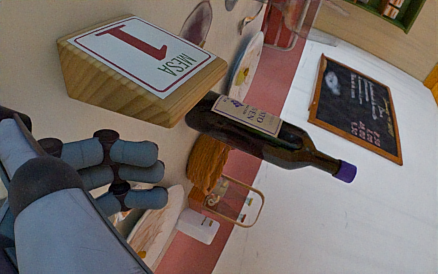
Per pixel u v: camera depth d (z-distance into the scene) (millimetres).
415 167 1138
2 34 71
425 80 1861
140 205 119
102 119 180
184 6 222
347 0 1603
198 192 664
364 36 1955
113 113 192
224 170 996
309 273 744
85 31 118
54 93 121
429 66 1755
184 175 524
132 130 235
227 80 536
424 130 1389
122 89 105
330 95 1418
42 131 122
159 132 304
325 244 822
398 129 1337
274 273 739
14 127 55
